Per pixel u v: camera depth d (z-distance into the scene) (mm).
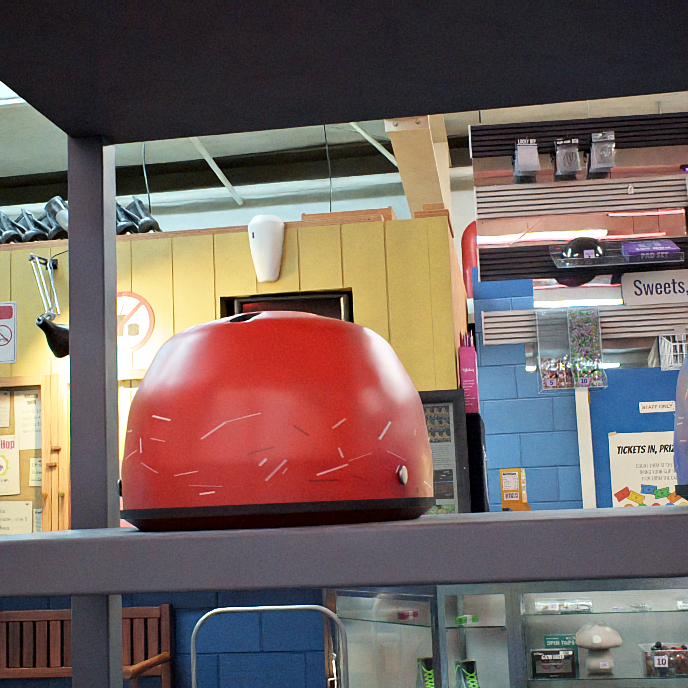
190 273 5274
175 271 5287
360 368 649
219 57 746
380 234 5156
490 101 851
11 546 581
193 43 722
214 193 8565
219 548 564
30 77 767
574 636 4450
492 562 542
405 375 698
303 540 558
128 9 669
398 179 8360
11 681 5216
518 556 541
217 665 5077
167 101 823
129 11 672
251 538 562
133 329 5278
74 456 859
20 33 696
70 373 868
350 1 671
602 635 4221
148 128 879
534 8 692
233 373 621
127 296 5304
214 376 623
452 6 684
